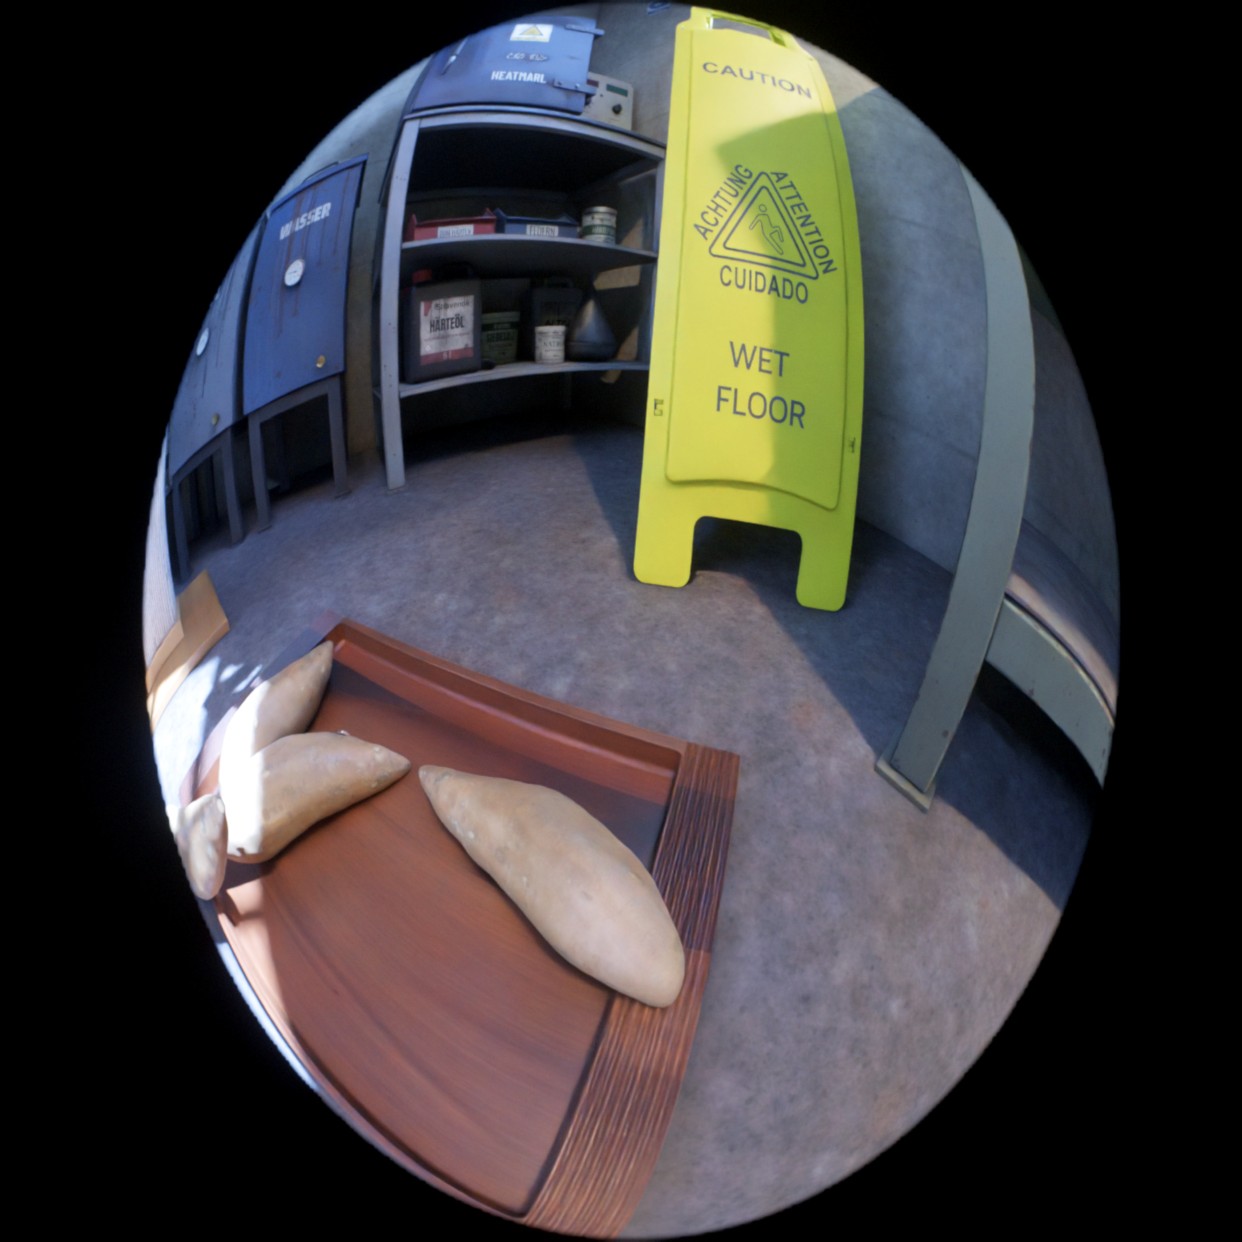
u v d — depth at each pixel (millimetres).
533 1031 155
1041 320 269
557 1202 67
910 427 652
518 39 376
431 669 336
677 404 449
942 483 623
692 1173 97
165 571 255
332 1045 104
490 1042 145
